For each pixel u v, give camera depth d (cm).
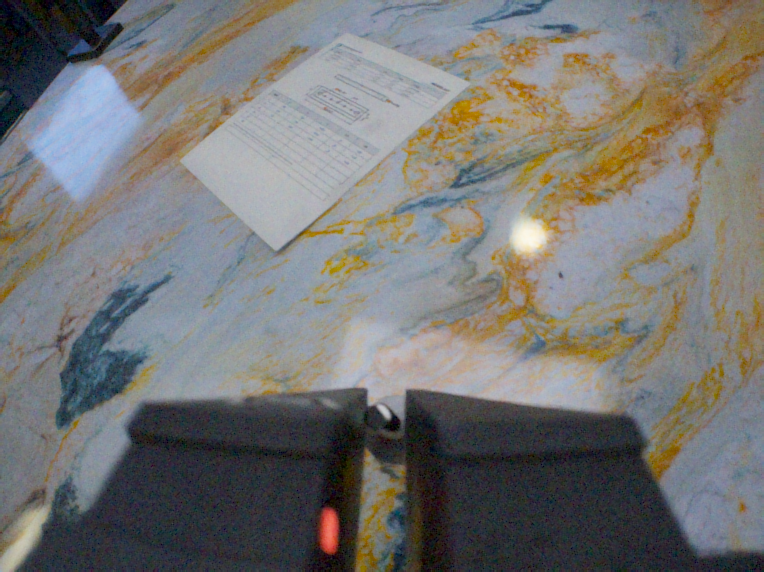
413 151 23.8
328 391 10.1
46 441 19.4
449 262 20.3
